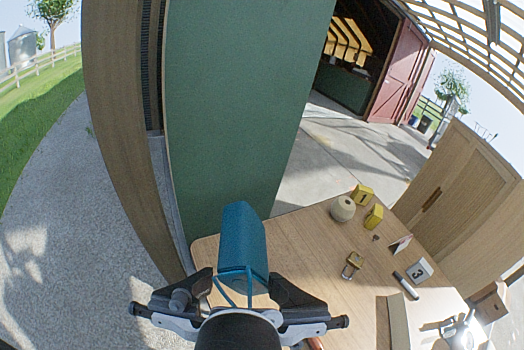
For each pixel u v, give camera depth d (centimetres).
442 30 217.6
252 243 21.8
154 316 10.5
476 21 102.3
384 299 41.7
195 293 15.9
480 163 53.9
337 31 571.9
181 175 59.3
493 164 44.2
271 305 38.4
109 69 20.3
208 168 62.9
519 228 30.0
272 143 69.1
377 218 57.6
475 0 67.0
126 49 19.9
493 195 40.5
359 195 68.0
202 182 65.6
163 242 52.6
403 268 50.4
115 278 86.5
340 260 50.7
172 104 43.4
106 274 85.8
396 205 143.1
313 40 47.8
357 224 62.7
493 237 39.5
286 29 42.5
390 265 50.9
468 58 242.6
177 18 30.1
